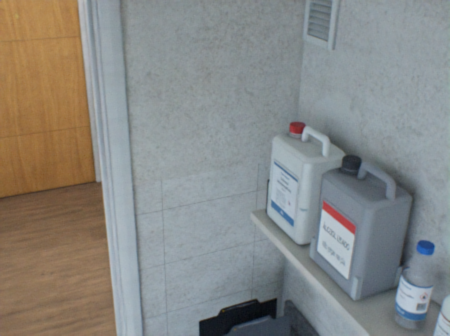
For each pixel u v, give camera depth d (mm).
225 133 1526
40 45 4027
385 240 1140
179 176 1523
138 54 1320
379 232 1121
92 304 3225
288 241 1406
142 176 1472
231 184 1613
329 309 1630
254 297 1867
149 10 1285
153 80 1366
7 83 4044
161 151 1464
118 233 1508
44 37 4015
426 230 1180
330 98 1434
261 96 1524
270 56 1480
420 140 1150
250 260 1783
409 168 1196
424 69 1104
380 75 1233
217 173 1574
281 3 1425
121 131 1374
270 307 1572
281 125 1598
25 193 4488
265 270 1833
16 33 3921
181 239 1623
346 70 1348
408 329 1110
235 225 1690
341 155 1316
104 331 3017
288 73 1529
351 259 1168
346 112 1378
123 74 1311
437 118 1094
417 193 1186
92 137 4504
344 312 1168
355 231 1136
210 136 1509
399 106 1192
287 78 1535
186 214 1591
